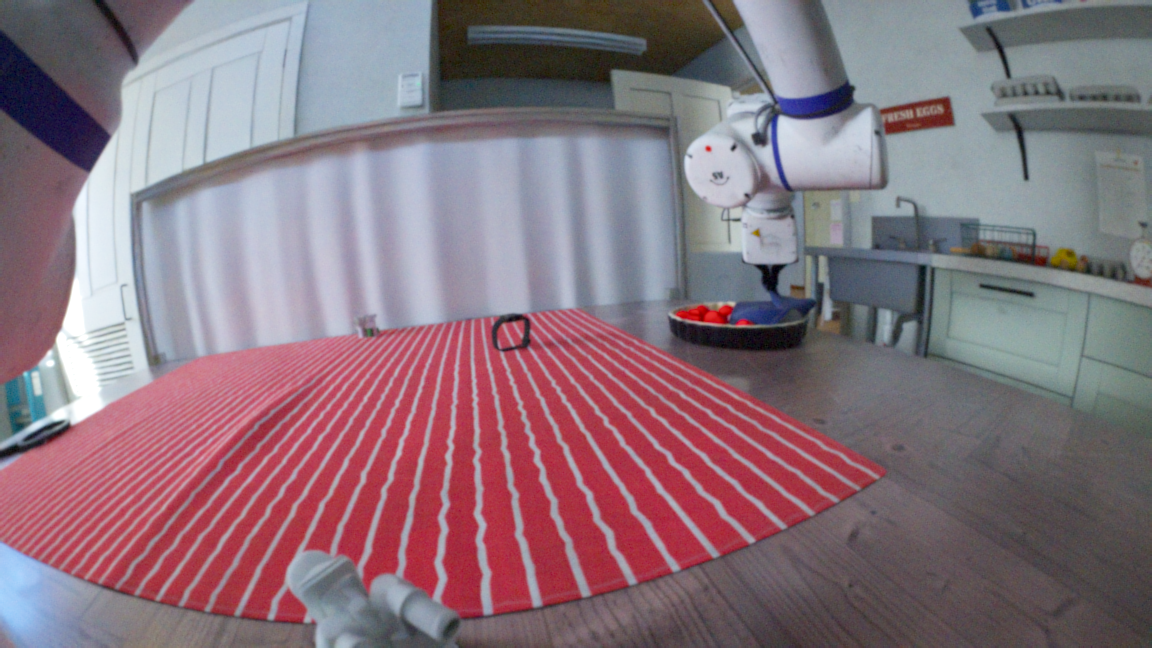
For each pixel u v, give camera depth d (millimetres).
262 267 912
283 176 871
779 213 553
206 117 918
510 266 1111
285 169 868
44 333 84
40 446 206
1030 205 674
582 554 210
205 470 263
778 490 246
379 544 214
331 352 791
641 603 170
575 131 1072
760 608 153
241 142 1007
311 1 934
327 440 362
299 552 195
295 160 873
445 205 1026
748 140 384
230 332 911
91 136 73
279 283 933
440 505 260
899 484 217
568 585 186
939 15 720
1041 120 479
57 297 92
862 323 1615
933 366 434
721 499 248
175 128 868
